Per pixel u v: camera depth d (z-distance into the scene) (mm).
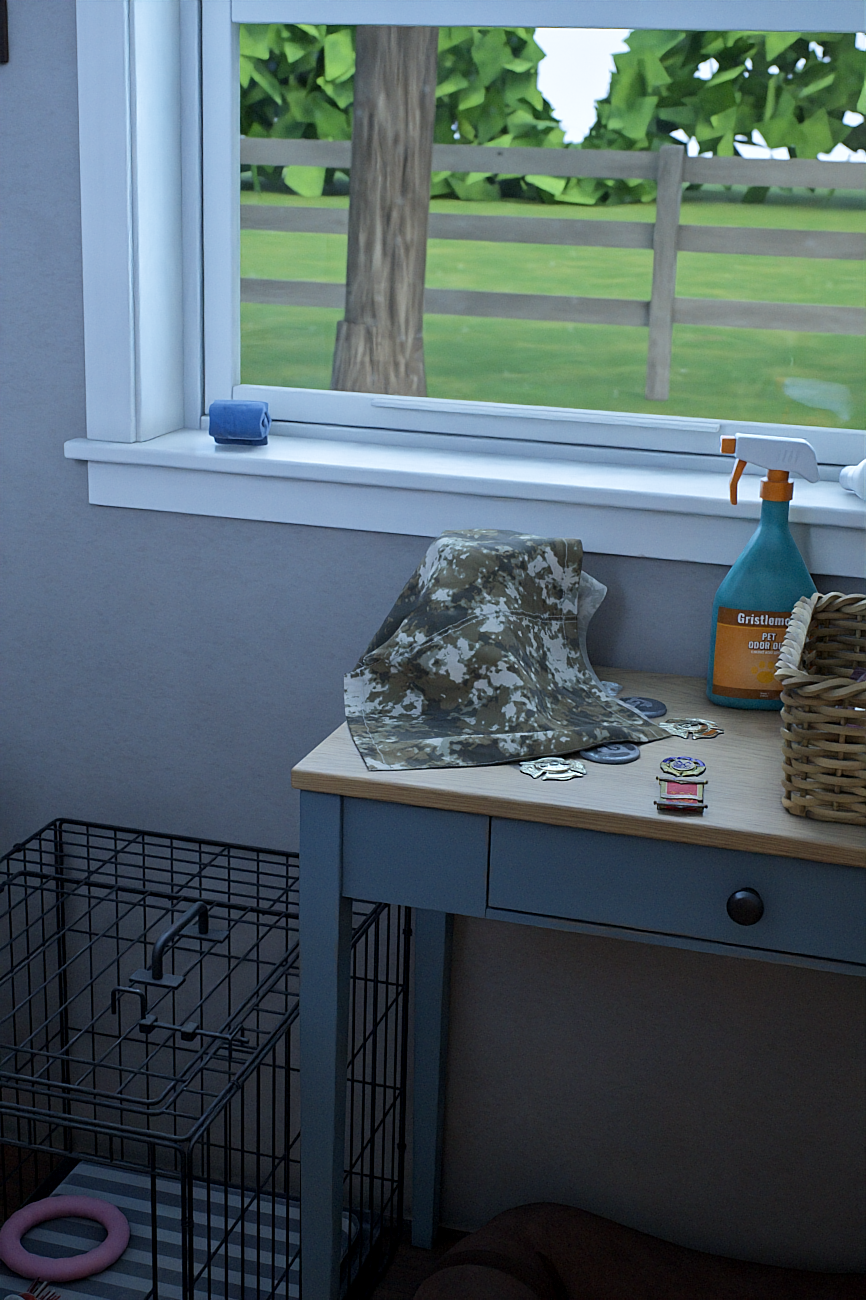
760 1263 2032
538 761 1650
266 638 2088
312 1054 1718
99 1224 2130
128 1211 2157
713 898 1562
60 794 2226
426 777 1616
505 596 1784
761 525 1793
